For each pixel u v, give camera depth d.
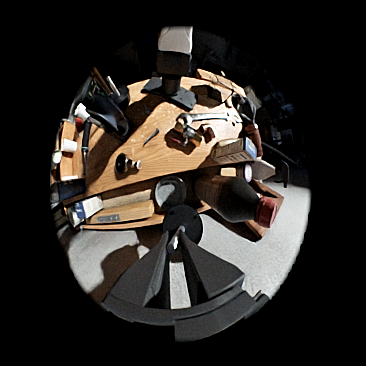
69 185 0.079
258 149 0.205
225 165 0.300
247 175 0.261
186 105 0.192
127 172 0.195
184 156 0.220
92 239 0.158
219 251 0.132
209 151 0.232
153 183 0.257
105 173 0.179
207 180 0.184
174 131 0.193
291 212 0.076
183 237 0.067
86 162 0.152
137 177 0.203
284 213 0.098
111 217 0.182
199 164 0.231
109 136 0.167
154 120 0.192
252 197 0.078
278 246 0.056
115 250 0.148
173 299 0.063
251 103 0.179
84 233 0.167
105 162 0.175
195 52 0.531
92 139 0.149
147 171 0.206
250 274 0.058
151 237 0.216
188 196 0.284
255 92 0.285
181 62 0.070
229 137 0.241
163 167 0.213
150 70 0.611
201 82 0.196
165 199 0.267
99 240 0.165
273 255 0.052
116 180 0.190
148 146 0.199
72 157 0.120
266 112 1.460
